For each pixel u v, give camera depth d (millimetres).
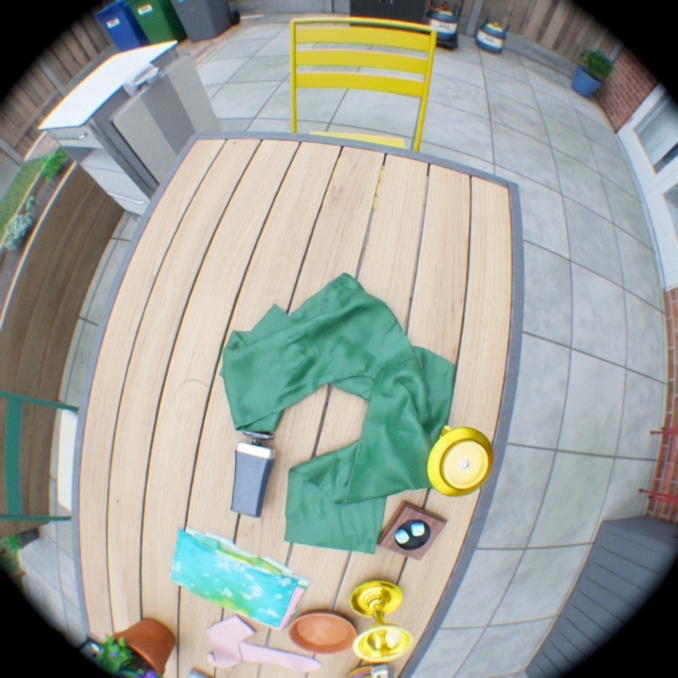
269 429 417
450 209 505
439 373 438
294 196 516
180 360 455
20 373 875
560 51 1544
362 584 355
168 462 418
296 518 396
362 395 424
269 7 1970
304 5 1937
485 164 1404
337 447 423
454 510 393
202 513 398
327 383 443
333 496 401
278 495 406
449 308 464
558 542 953
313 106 1527
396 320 441
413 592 360
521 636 815
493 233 494
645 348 1147
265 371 430
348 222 500
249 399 430
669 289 1176
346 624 341
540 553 949
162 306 476
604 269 1257
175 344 470
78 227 1088
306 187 520
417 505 399
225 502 404
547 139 1486
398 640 250
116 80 495
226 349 433
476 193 514
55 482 1047
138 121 563
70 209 992
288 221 504
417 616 347
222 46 1872
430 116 1497
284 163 537
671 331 1117
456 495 295
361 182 520
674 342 1079
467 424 423
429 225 498
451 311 463
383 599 335
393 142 876
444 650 840
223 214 521
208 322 468
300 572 376
